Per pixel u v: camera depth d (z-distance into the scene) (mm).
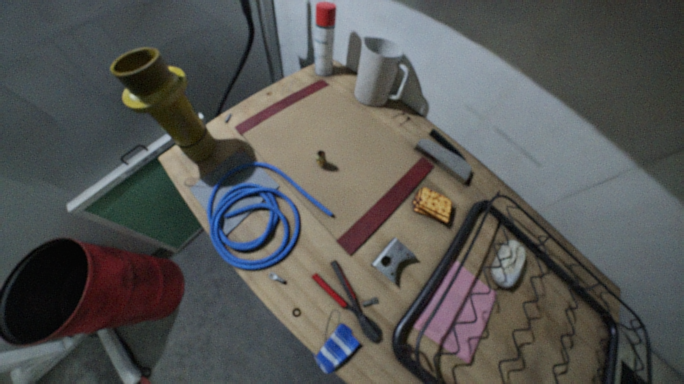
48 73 374
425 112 656
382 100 638
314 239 454
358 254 451
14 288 486
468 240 495
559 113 377
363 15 548
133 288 703
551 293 454
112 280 617
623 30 233
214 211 444
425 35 478
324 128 585
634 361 471
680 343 418
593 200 421
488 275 460
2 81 316
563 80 335
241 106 596
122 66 280
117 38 442
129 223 778
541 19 300
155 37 514
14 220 461
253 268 401
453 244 465
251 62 863
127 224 771
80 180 571
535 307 433
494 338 394
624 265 440
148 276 806
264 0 697
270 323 1052
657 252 362
